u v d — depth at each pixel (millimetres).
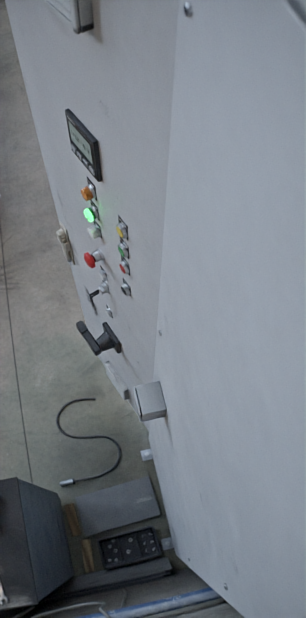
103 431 2283
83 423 2299
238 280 349
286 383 292
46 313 2549
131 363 1517
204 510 771
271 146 240
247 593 536
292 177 225
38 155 3031
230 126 293
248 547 486
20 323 2524
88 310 1721
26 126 3151
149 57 450
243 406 405
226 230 352
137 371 1499
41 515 1603
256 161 265
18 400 2347
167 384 937
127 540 2065
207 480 678
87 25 502
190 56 338
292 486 314
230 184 320
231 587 645
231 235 343
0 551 1283
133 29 444
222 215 354
